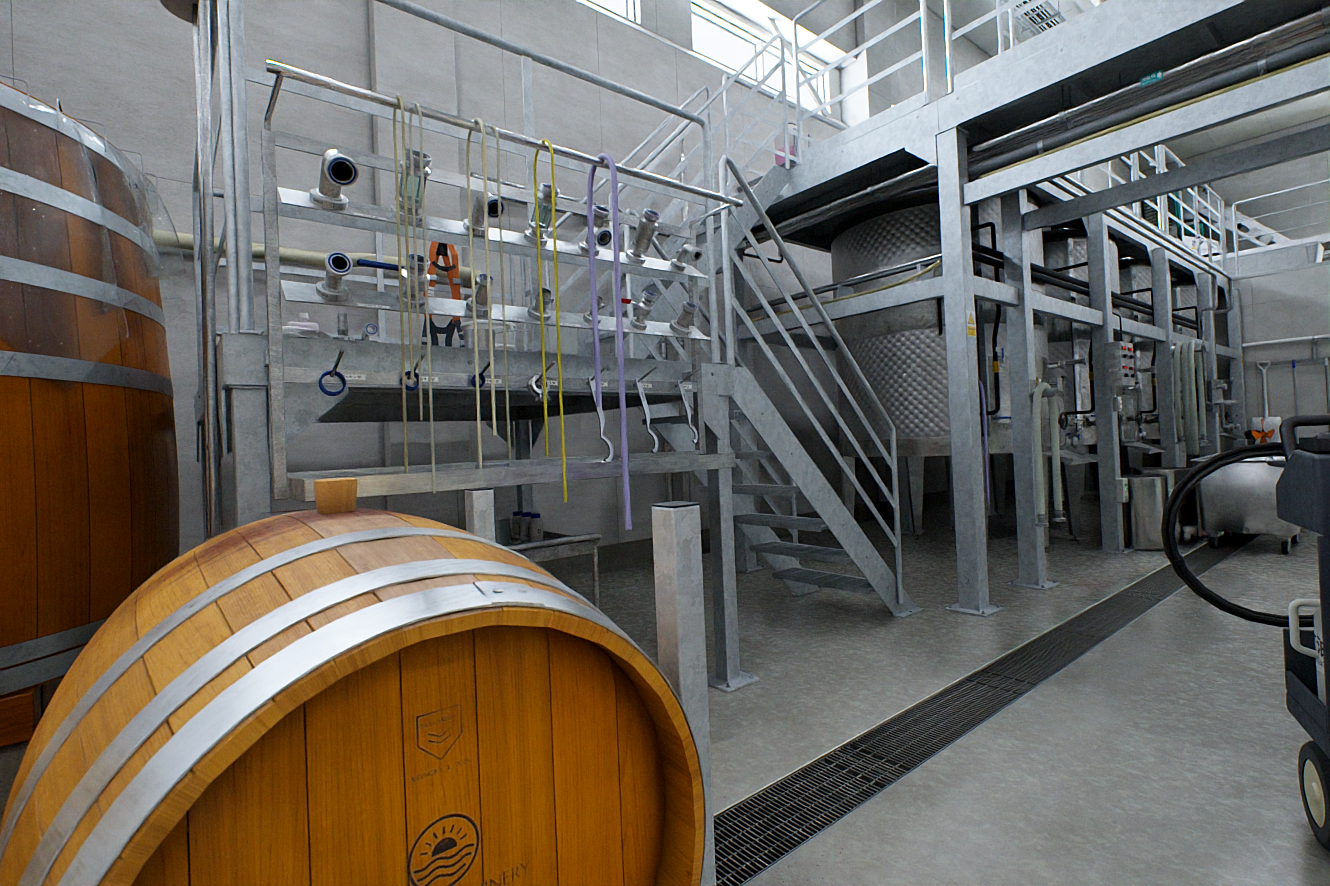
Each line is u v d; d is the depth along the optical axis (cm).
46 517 170.0
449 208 462.1
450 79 466.1
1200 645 309.3
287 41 412.1
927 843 169.4
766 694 272.7
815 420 336.1
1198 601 384.5
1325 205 1312.3
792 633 356.1
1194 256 674.0
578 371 239.3
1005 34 465.6
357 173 163.2
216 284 383.3
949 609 387.2
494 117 501.3
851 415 550.6
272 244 169.9
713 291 288.4
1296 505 163.3
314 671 49.7
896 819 180.5
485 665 63.7
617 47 580.3
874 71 824.6
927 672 289.8
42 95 338.2
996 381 449.4
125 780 46.9
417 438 441.7
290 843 52.6
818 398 747.1
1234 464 521.7
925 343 493.9
